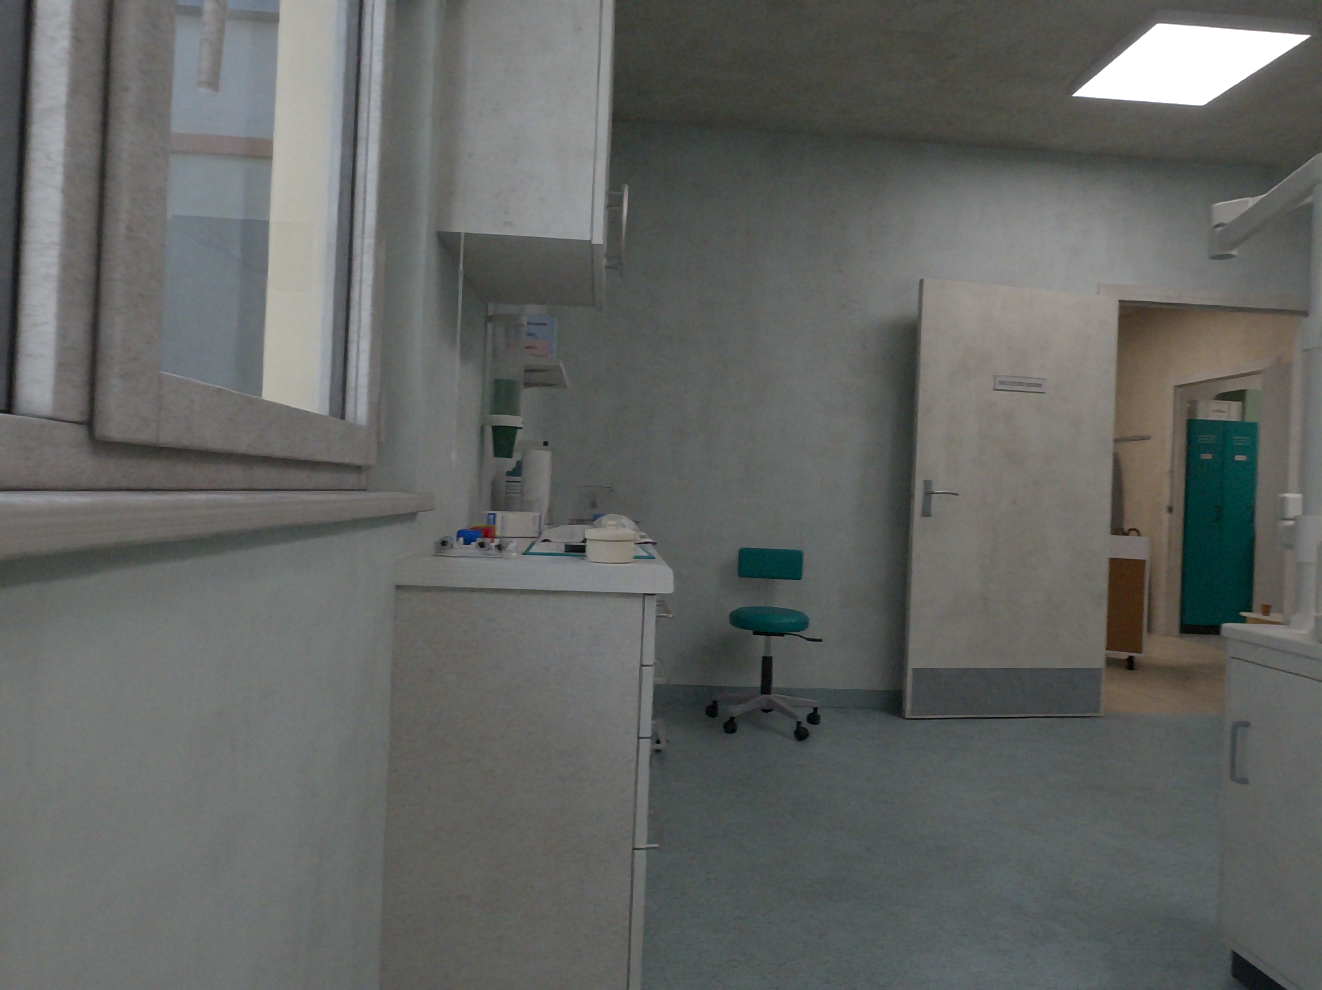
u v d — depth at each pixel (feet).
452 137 5.034
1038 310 13.707
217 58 2.271
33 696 1.613
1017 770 10.942
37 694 1.624
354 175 4.407
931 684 13.332
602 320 13.667
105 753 1.858
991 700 13.540
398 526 4.413
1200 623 24.063
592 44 5.091
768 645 12.613
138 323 2.240
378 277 4.493
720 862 7.834
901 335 13.988
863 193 13.958
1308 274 14.458
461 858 4.433
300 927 3.167
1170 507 23.560
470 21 5.044
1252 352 20.718
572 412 13.628
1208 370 22.160
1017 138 13.719
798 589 13.855
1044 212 14.159
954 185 14.060
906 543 13.976
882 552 13.949
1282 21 10.121
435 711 4.428
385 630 4.236
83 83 2.088
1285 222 14.436
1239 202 7.996
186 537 1.980
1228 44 10.475
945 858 8.129
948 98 12.465
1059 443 13.784
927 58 11.369
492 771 4.446
